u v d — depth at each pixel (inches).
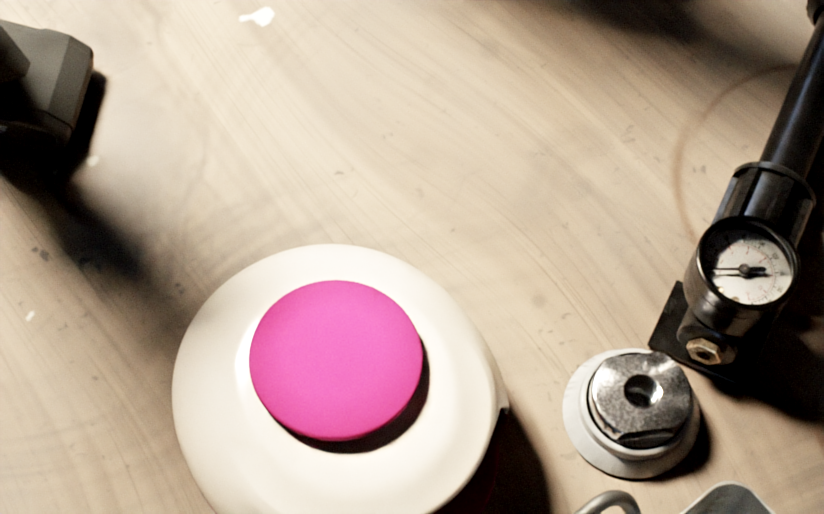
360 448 18.27
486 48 24.70
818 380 21.91
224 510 18.81
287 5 24.98
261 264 20.13
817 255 22.99
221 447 18.54
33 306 21.94
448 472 18.35
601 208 23.24
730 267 20.57
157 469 20.76
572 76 24.49
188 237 22.65
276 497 18.12
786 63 24.87
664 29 25.09
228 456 18.47
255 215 22.90
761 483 21.04
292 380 18.23
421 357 18.61
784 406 21.67
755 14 25.37
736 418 21.54
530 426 21.35
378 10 25.00
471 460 18.52
